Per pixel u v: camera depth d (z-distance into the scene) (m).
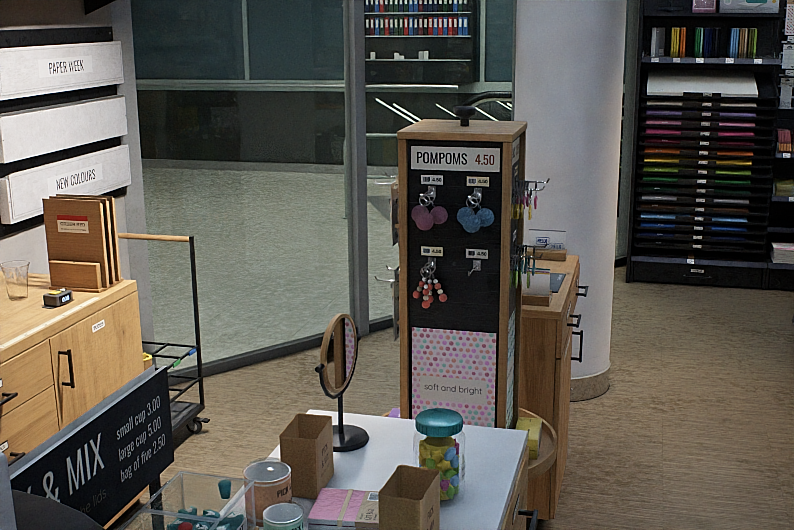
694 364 5.079
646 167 6.445
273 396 4.704
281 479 1.788
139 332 3.457
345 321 2.127
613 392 4.716
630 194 6.471
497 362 2.552
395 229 2.595
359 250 5.438
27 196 3.635
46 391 2.920
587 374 4.602
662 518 3.529
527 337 3.208
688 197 6.412
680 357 5.184
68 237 3.276
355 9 5.102
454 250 2.505
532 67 4.303
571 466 3.949
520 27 4.346
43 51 3.674
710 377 4.894
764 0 6.125
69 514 0.740
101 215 3.225
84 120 3.986
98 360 3.200
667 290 6.438
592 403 4.586
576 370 4.578
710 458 4.001
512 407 2.830
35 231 3.800
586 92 4.243
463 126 2.538
